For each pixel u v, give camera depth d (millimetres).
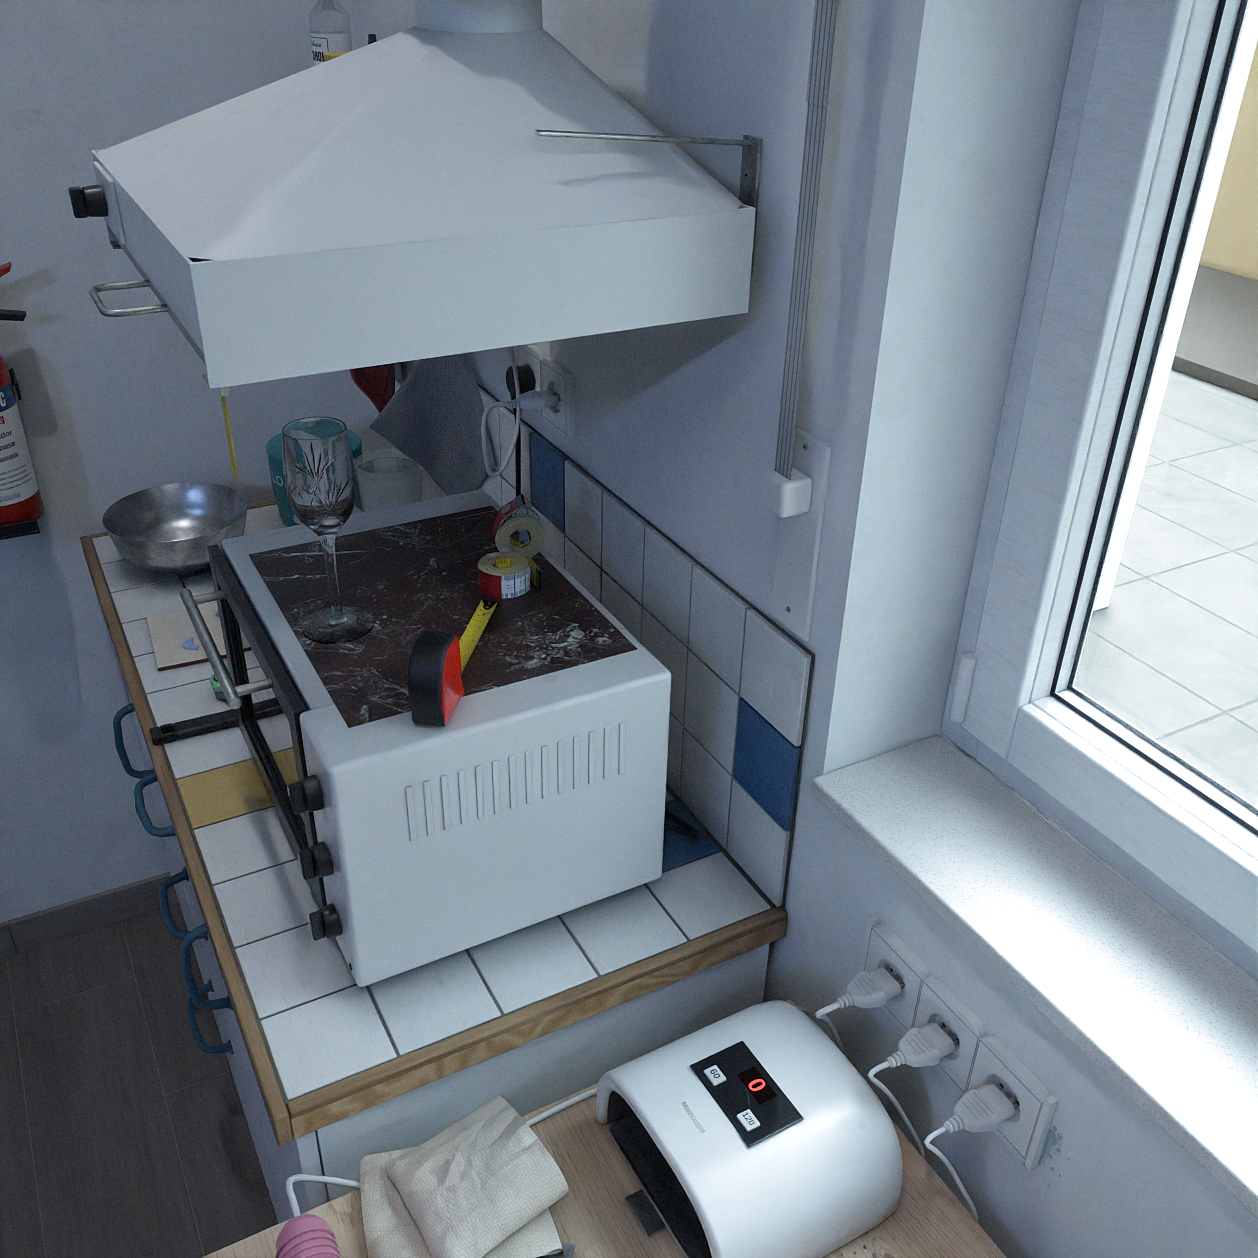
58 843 2189
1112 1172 893
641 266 931
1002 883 996
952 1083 1034
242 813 1352
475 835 1086
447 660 1004
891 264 878
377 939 1087
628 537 1346
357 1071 1057
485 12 955
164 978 2198
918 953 1050
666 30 1064
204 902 1230
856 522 986
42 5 1598
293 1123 1025
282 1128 1022
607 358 1314
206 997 2162
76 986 2177
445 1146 1011
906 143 834
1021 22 834
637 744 1132
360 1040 1086
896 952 1064
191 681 1577
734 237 960
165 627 1679
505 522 1267
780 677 1127
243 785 1394
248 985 1138
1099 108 832
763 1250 928
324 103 930
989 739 1086
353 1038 1087
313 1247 922
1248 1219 786
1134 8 791
